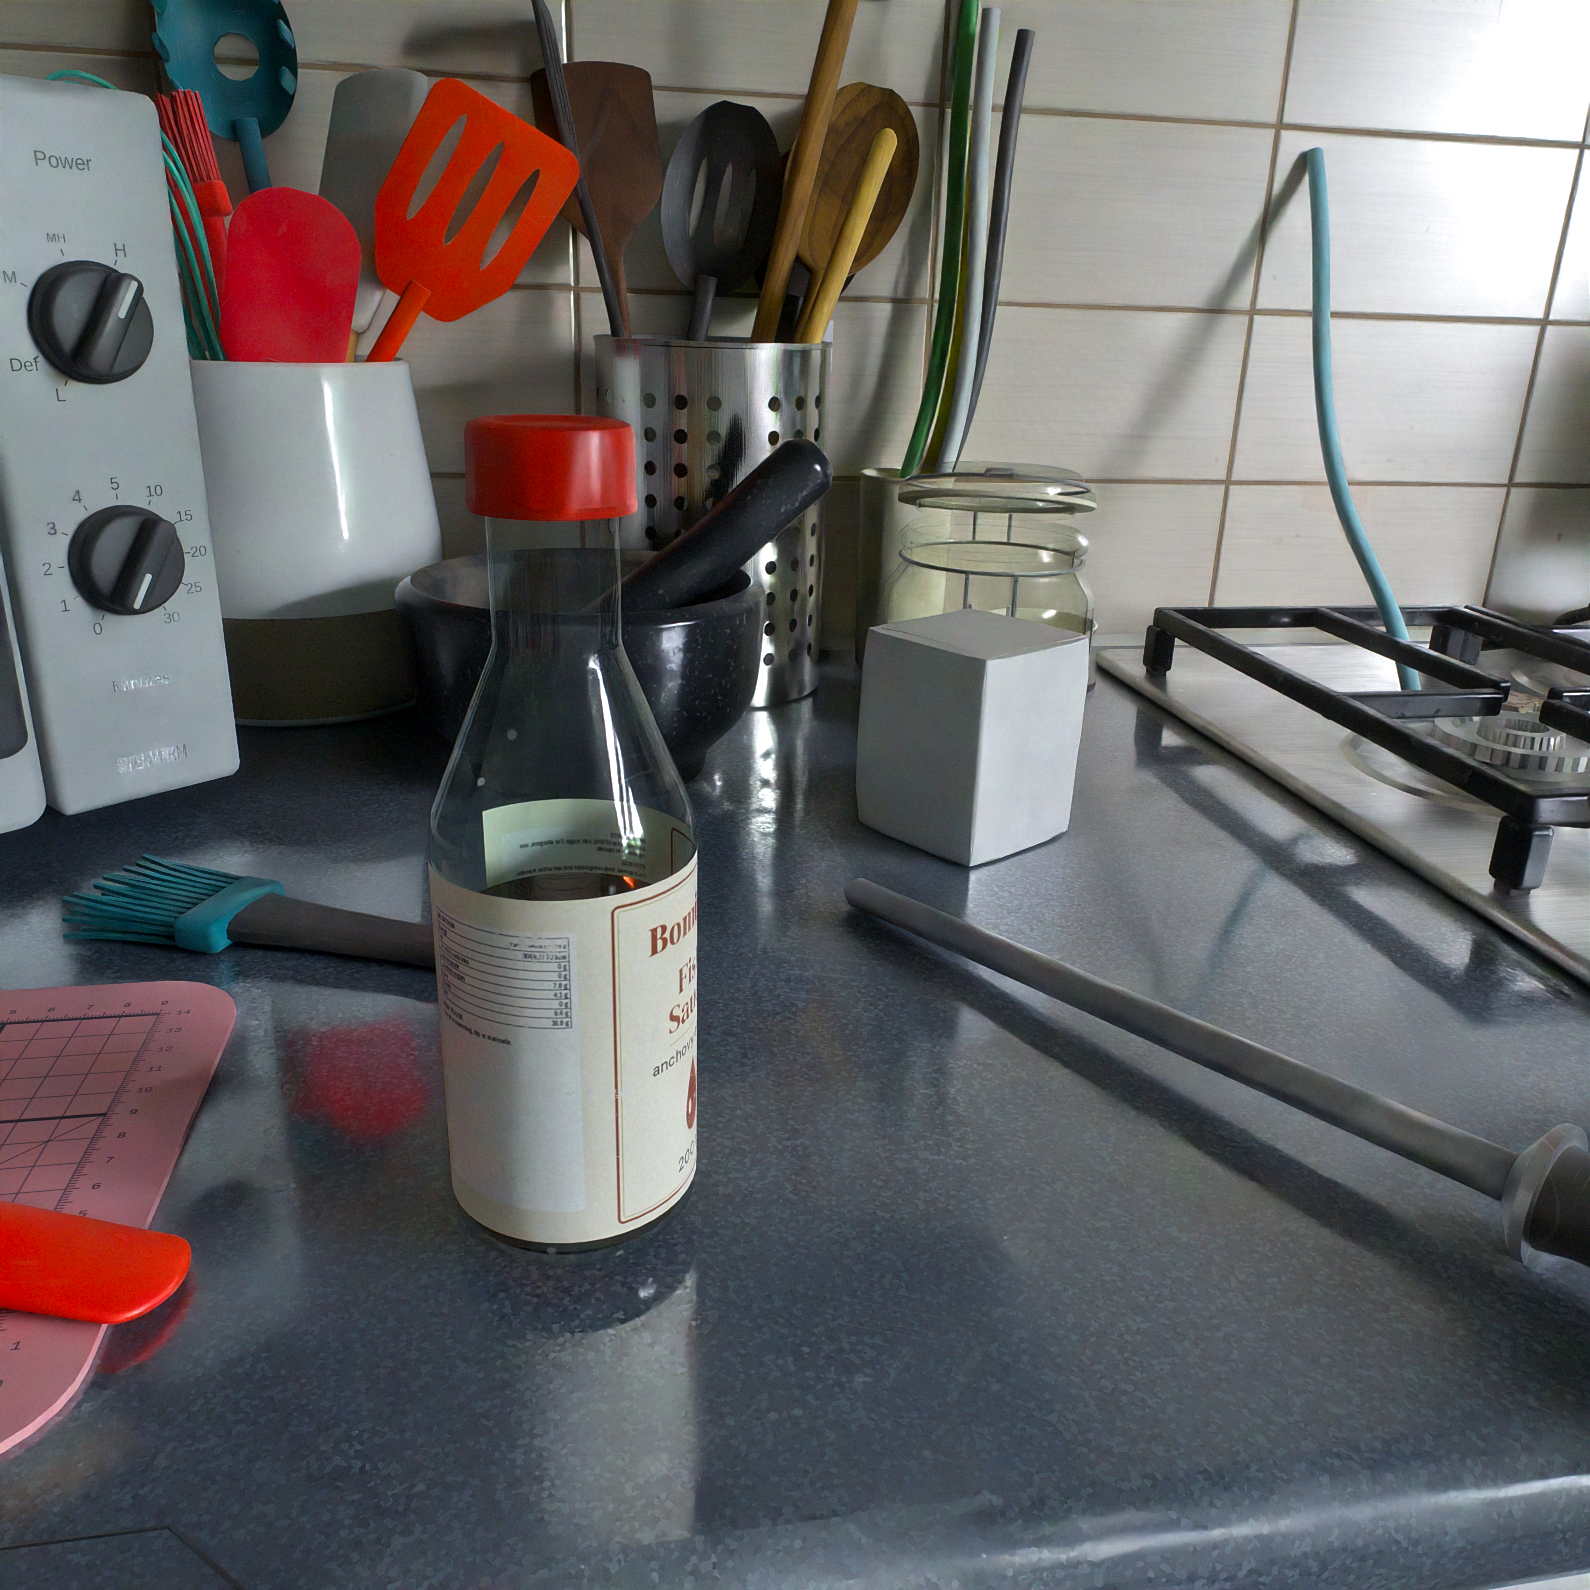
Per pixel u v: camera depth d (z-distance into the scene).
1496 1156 0.297
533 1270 0.283
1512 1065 0.374
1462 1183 0.303
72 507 0.452
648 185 0.683
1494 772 0.476
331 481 0.592
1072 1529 0.229
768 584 0.662
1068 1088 0.356
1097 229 0.753
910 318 0.752
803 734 0.645
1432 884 0.495
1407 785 0.570
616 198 0.679
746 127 0.687
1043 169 0.737
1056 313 0.766
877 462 0.778
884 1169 0.320
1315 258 0.746
